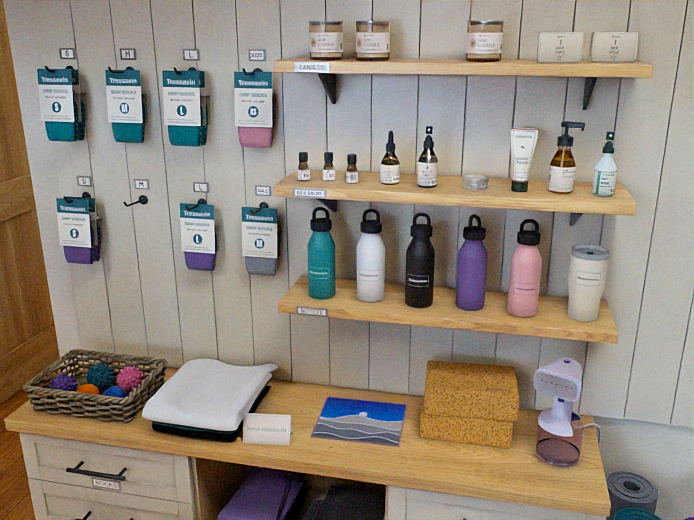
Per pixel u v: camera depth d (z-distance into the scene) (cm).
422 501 161.0
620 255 164.8
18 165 334.3
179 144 172.5
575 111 156.5
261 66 169.5
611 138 143.4
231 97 174.0
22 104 190.3
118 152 186.3
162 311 199.9
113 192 190.7
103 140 186.1
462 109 162.0
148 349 205.5
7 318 334.4
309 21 152.2
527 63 140.1
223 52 170.6
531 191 151.2
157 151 183.5
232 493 202.3
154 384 195.1
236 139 177.4
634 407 176.7
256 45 168.1
